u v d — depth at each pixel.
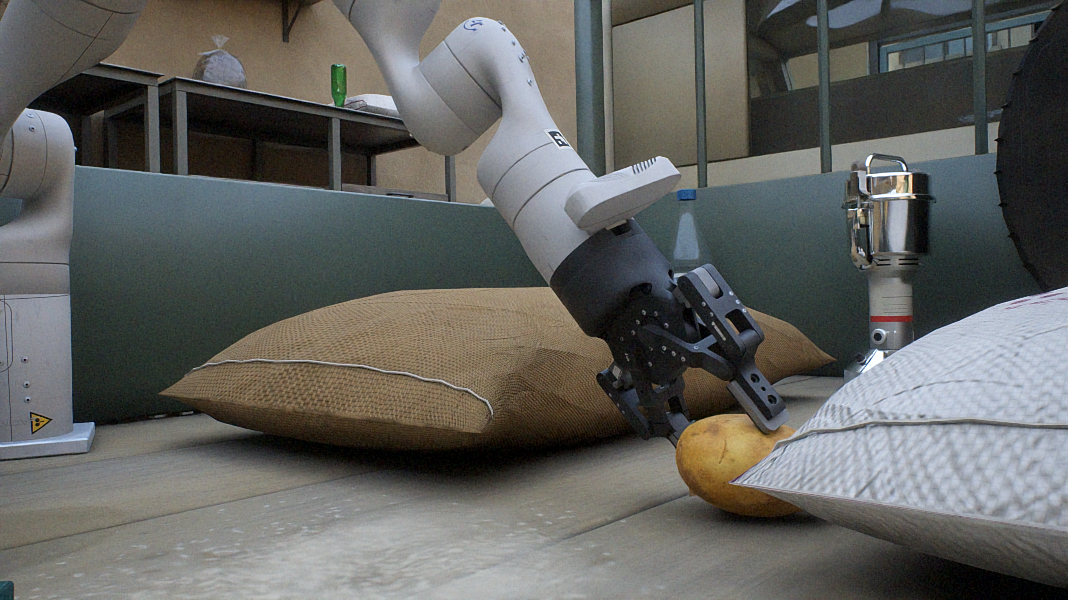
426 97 0.594
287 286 1.170
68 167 0.829
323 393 0.684
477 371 0.616
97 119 2.702
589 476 0.648
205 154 2.976
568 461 0.709
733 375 0.498
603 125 1.698
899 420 0.361
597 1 1.690
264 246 1.144
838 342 1.357
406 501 0.580
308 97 3.301
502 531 0.500
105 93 2.490
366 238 1.274
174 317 1.048
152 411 1.025
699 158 1.526
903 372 0.389
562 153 0.568
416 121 0.601
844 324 1.350
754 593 0.387
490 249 1.477
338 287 1.234
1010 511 0.315
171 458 0.765
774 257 1.430
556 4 4.474
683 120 1.650
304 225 1.192
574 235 0.541
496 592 0.392
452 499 0.583
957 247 1.236
